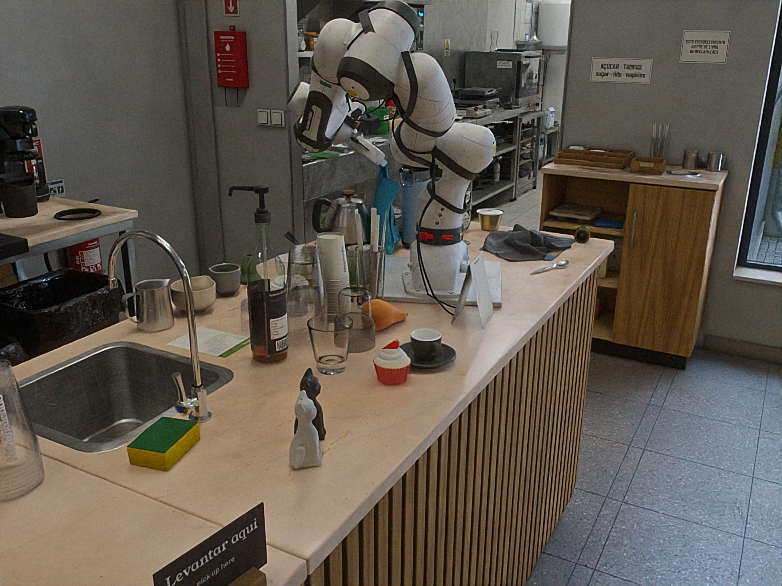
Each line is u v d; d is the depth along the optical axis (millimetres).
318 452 1087
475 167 1719
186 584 773
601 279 3738
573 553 2382
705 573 2299
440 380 1358
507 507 1818
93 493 1022
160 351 1465
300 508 994
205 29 3819
